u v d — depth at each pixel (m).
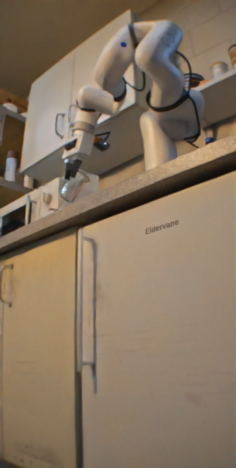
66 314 1.004
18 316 1.166
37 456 0.958
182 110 1.024
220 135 1.480
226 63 1.410
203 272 0.720
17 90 2.752
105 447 0.776
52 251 1.112
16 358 1.127
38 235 1.149
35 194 1.542
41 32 2.205
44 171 1.908
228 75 1.231
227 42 1.550
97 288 0.915
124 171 1.831
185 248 0.763
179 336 0.723
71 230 1.071
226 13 1.588
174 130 1.124
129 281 0.848
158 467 0.669
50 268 1.101
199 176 0.805
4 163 2.592
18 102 2.384
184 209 0.787
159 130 1.098
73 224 1.066
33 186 2.404
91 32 2.231
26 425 1.023
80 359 0.840
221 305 0.676
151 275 0.809
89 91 1.157
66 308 1.010
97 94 1.164
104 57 0.945
